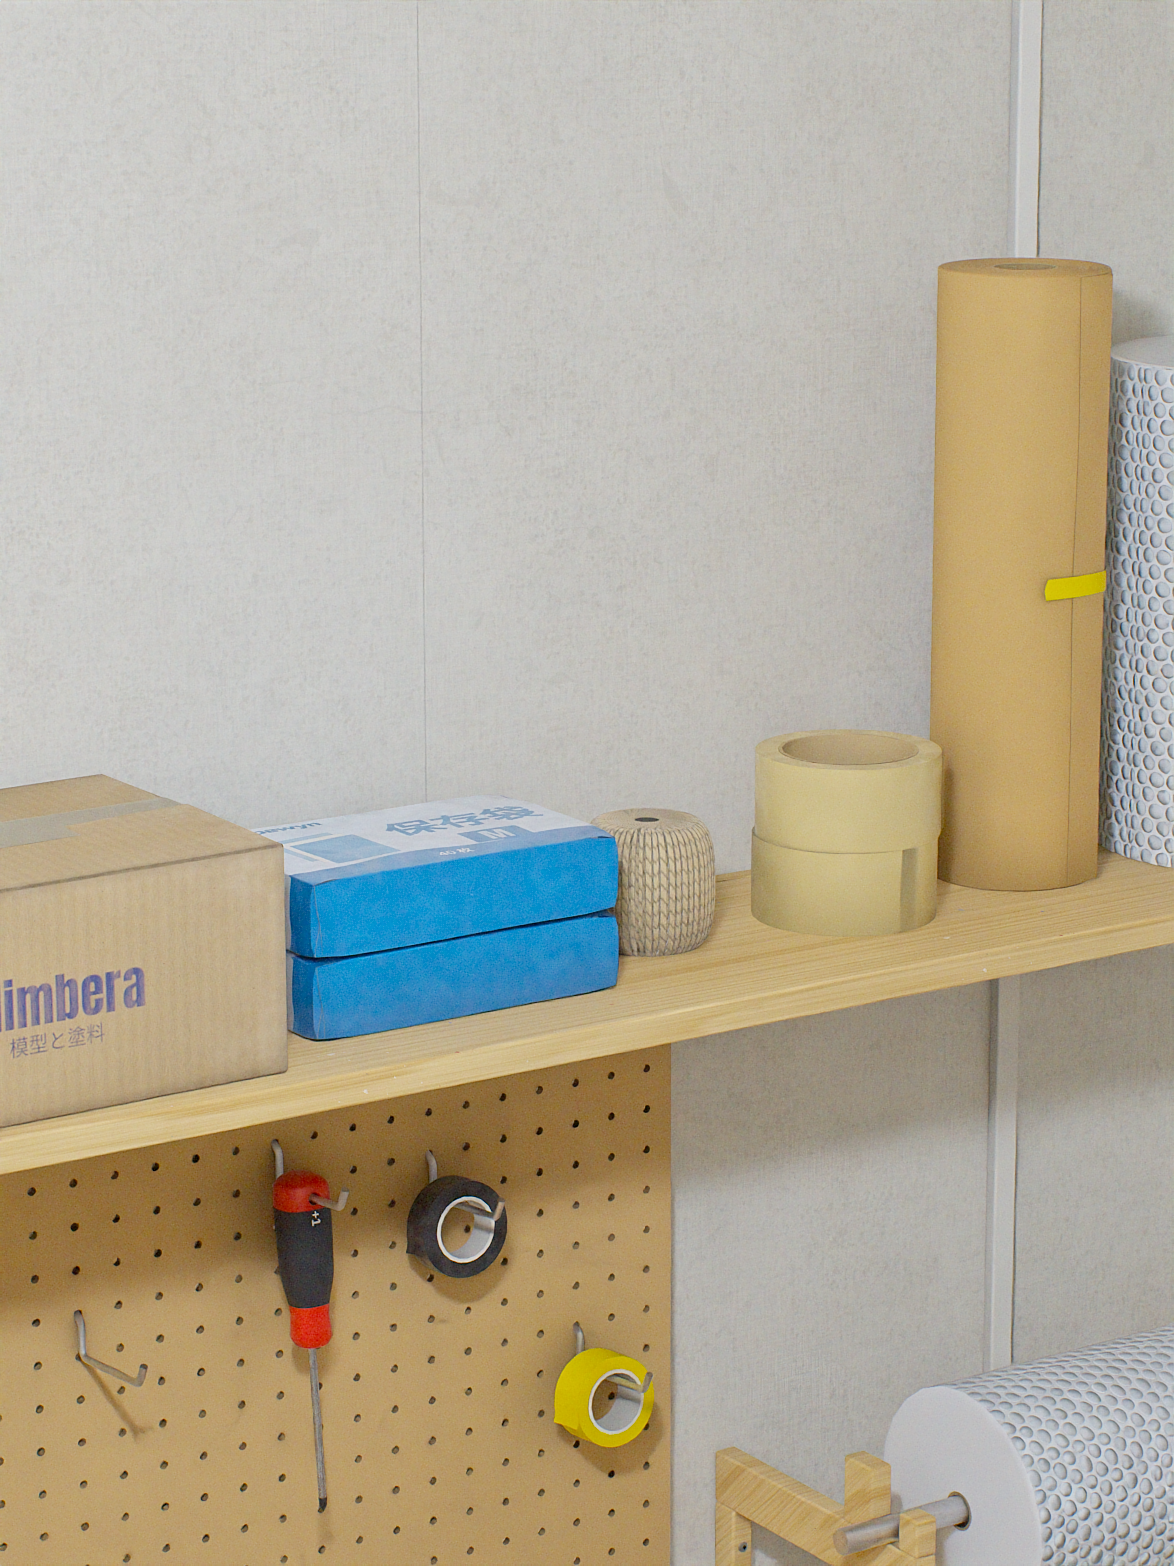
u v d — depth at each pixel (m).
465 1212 2.437
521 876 2.233
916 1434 2.523
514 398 2.379
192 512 2.279
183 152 2.234
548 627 2.422
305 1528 2.418
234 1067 2.118
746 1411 2.619
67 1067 2.063
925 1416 2.513
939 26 2.492
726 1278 2.589
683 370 2.439
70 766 2.268
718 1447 2.612
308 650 2.337
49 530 2.234
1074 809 2.480
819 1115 2.605
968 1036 2.660
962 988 2.649
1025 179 2.537
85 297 2.219
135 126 2.215
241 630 2.311
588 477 2.417
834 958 2.342
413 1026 2.217
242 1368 2.373
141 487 2.259
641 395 2.426
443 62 2.311
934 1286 2.685
